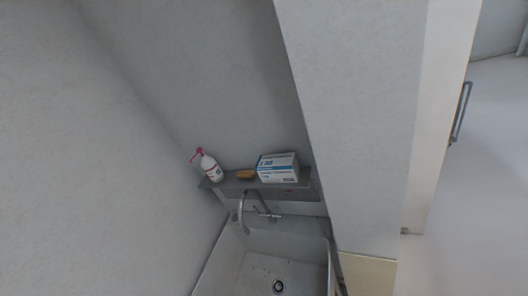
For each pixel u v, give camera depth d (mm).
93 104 645
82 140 608
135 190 743
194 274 961
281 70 530
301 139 668
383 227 540
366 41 271
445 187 1707
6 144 468
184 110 770
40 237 504
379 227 546
